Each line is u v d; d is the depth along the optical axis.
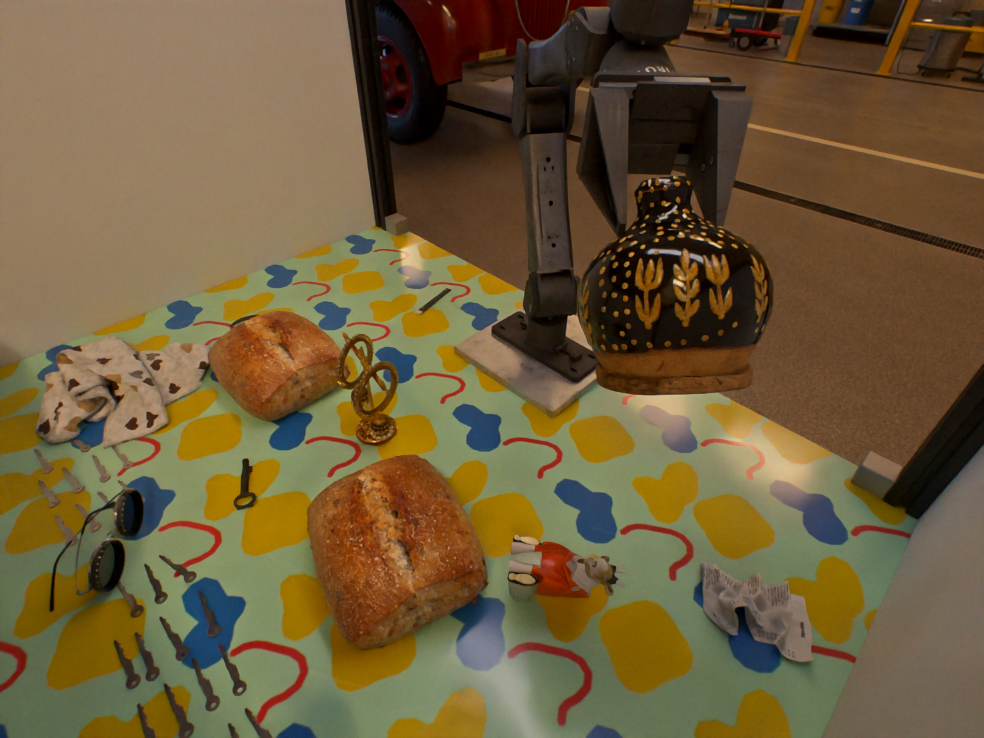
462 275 1.118
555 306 0.798
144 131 0.878
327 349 0.809
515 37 3.818
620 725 0.496
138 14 0.806
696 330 0.318
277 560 0.621
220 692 0.515
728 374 0.342
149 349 0.923
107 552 0.587
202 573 0.608
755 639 0.554
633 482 0.709
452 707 0.506
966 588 0.373
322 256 1.178
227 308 1.020
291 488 0.700
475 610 0.577
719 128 0.377
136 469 0.722
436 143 4.261
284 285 1.085
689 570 0.614
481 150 4.138
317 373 0.788
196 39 0.871
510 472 0.721
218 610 0.576
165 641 0.551
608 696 0.514
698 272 0.314
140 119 0.866
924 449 0.623
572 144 4.257
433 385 0.855
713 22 8.951
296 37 0.977
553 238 0.782
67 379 0.779
